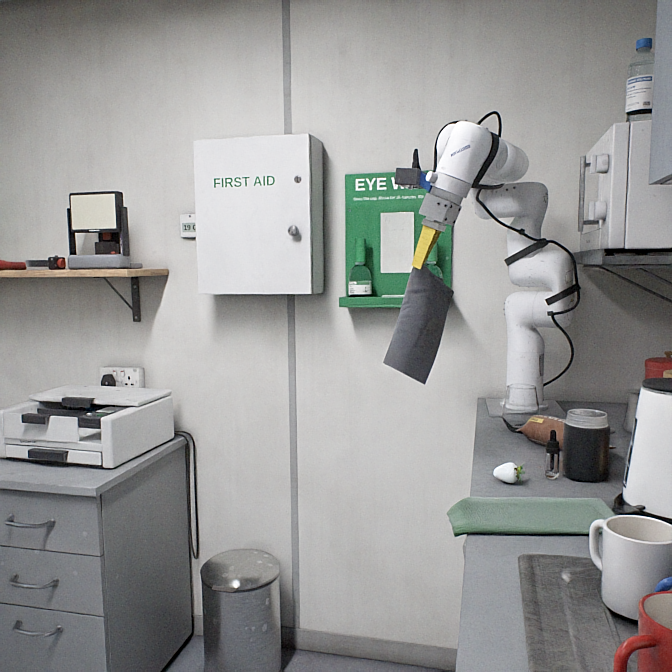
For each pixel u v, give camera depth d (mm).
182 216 2105
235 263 1937
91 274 1936
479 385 1956
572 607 762
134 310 2184
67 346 2291
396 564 2091
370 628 2140
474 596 782
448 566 2049
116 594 1794
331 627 2175
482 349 1941
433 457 2018
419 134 1909
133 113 2121
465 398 1971
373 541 2100
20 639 1815
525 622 721
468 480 2000
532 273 1651
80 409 2004
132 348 2229
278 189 1876
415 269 1312
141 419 1938
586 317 1858
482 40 1835
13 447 1898
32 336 2321
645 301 1815
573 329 1871
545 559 872
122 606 1825
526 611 741
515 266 1679
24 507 1756
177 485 2138
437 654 2090
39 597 1781
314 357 2072
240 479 2190
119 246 2053
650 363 1691
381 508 2080
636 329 1830
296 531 2161
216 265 1952
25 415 1834
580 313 1861
